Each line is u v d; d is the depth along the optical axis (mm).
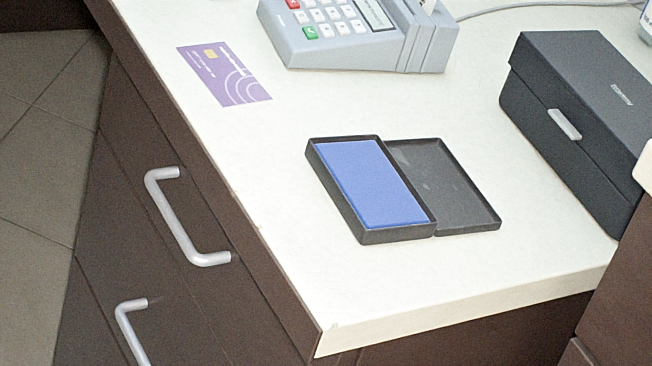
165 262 1117
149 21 1059
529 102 1093
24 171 2027
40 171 2040
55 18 2364
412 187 960
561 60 1077
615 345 899
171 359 1126
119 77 1164
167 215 1022
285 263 864
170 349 1126
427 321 892
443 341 943
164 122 995
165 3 1091
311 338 831
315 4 1113
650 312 867
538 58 1079
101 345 1272
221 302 1029
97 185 1238
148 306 1159
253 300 981
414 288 887
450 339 947
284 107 1020
